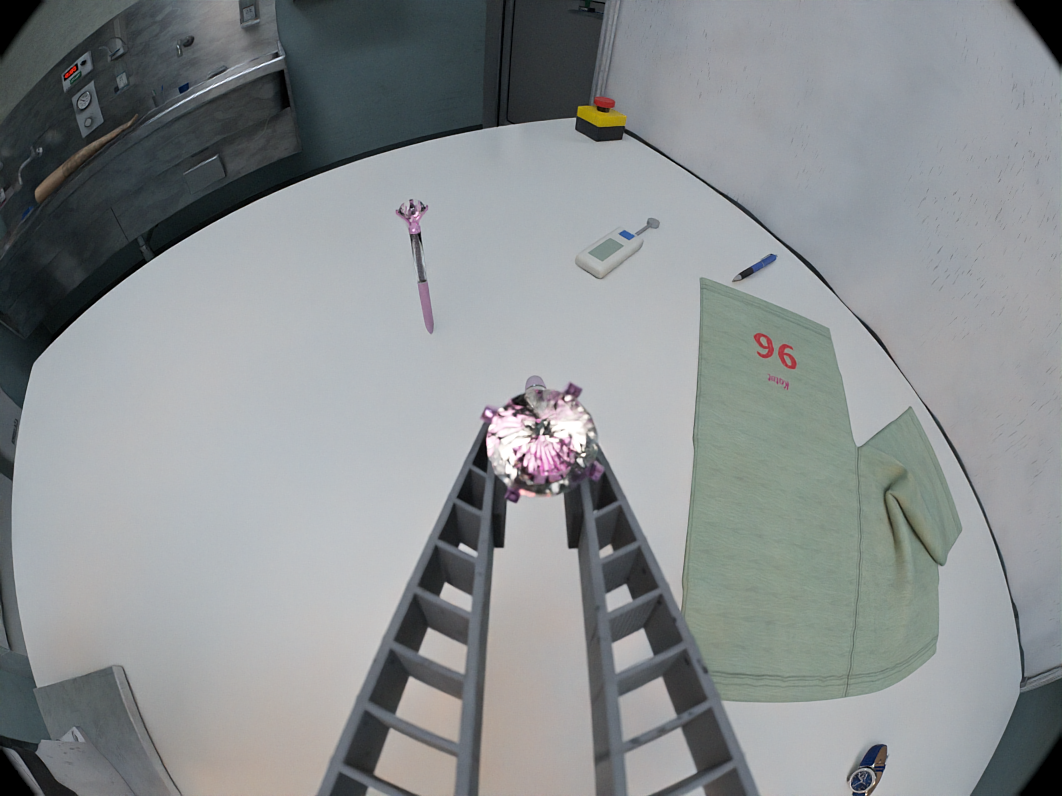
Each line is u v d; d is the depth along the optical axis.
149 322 0.358
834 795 0.141
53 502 0.212
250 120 1.026
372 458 0.300
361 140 1.821
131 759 0.094
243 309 0.373
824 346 0.404
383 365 0.345
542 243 0.448
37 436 0.244
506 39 1.642
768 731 0.197
